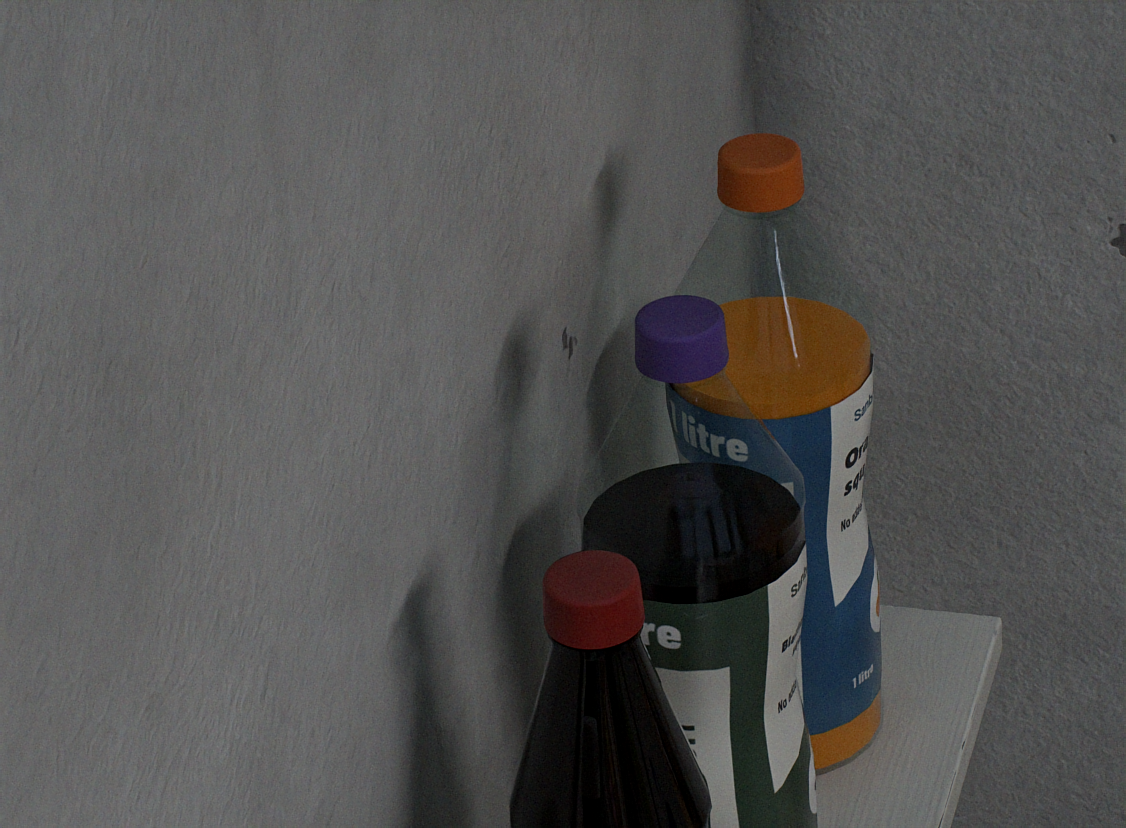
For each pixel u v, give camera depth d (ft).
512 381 4.051
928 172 5.140
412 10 3.570
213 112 3.059
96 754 2.933
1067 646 5.547
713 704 3.943
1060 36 4.955
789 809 4.062
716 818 4.022
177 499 3.060
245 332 3.185
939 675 4.645
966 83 5.040
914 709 4.585
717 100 4.931
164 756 3.086
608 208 4.402
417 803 3.838
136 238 2.916
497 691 4.108
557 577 3.527
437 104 3.679
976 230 5.171
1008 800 5.757
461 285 3.821
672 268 4.762
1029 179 5.098
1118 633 5.504
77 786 2.900
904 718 4.570
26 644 2.772
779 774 4.033
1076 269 5.159
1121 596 5.463
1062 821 5.748
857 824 4.391
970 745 4.562
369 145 3.477
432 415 3.762
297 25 3.245
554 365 4.221
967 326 5.269
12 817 2.777
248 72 3.133
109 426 2.896
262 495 3.268
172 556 3.060
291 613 3.377
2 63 2.631
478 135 3.832
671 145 4.693
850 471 4.268
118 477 2.925
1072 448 5.336
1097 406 5.281
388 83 3.516
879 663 4.480
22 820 2.796
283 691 3.376
